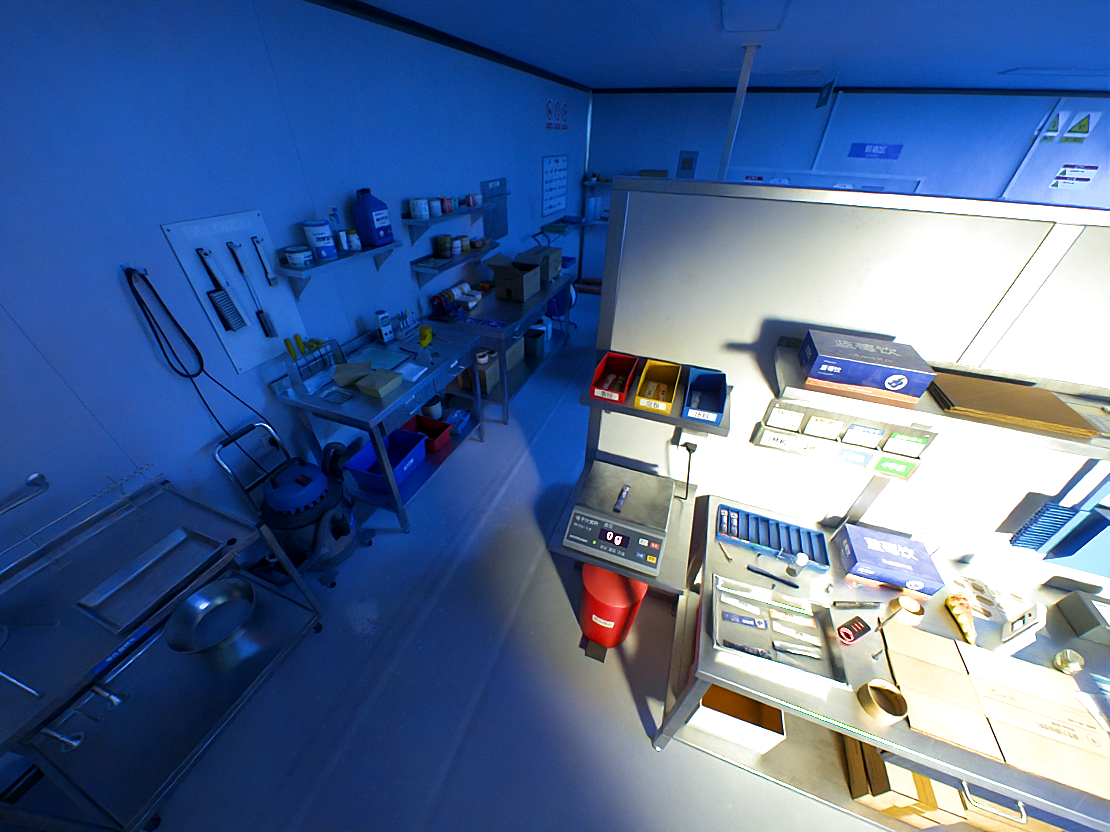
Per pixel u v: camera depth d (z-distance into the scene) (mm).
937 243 832
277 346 1852
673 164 4951
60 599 1136
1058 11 1594
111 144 1190
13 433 1140
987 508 1107
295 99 1667
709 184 924
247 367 1743
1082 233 742
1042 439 761
